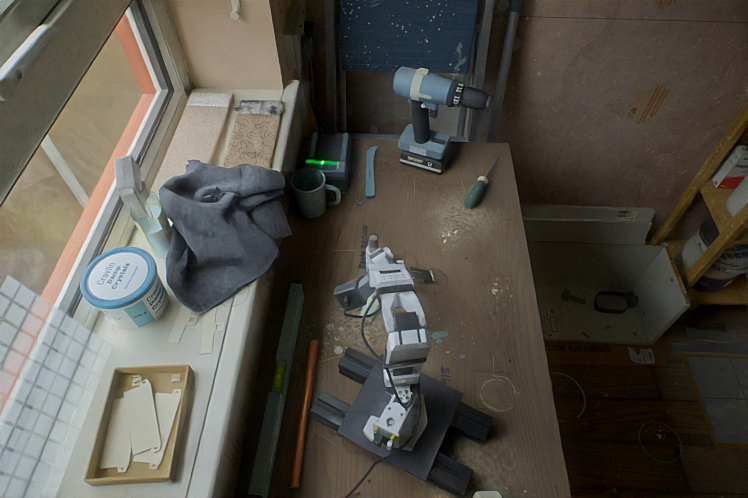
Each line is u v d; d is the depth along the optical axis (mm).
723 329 1898
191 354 748
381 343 981
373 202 1199
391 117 1596
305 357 963
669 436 1663
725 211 1624
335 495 820
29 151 626
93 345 721
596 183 1789
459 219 1169
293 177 1124
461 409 862
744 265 1712
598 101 1518
